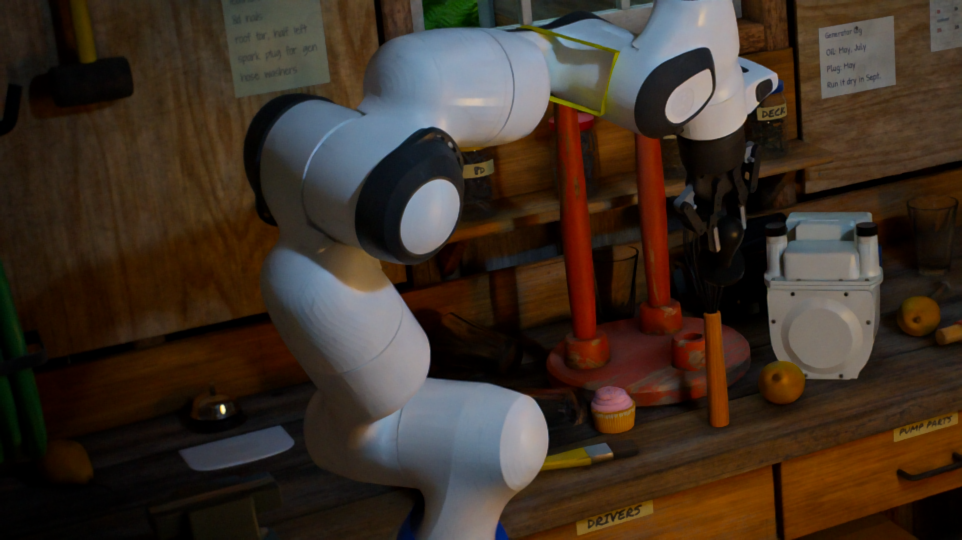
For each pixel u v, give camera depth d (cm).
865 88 308.7
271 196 159.2
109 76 241.2
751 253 286.0
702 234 205.1
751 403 253.4
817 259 256.3
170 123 254.7
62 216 250.7
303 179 155.3
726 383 245.7
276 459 245.9
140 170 254.2
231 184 260.8
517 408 174.5
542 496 229.1
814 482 249.5
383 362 163.5
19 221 248.1
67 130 248.3
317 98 161.8
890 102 311.9
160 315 260.5
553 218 273.9
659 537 239.5
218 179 259.8
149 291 258.9
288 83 261.2
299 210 157.2
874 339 274.1
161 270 259.0
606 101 185.6
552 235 298.7
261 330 267.4
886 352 268.6
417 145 153.9
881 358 266.7
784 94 301.4
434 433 174.1
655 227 268.3
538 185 284.0
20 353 143.5
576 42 187.8
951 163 334.1
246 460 245.8
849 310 256.2
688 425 247.6
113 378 258.7
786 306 258.0
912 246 315.8
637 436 245.1
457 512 176.1
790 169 291.9
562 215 256.1
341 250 158.1
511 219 270.7
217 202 260.5
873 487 254.6
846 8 303.1
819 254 256.2
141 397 261.3
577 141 253.1
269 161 158.1
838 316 255.9
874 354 268.2
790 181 307.5
